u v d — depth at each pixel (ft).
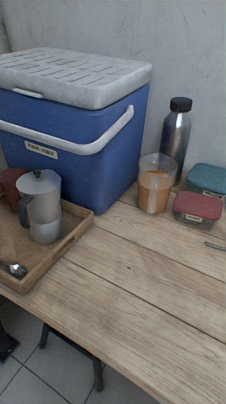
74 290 2.031
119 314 1.890
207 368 1.648
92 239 2.438
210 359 1.686
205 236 2.496
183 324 1.846
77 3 2.969
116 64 2.441
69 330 1.801
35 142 2.512
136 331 1.802
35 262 2.205
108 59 2.590
